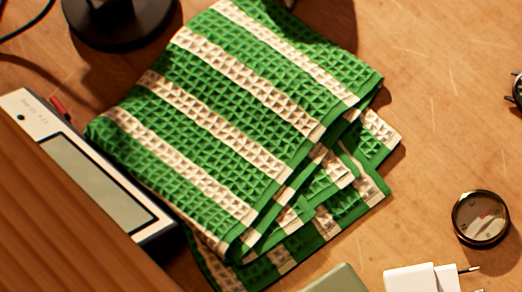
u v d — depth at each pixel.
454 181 1.025
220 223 0.983
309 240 1.009
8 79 1.056
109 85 1.052
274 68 1.014
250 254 0.997
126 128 1.005
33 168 0.518
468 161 1.028
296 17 1.054
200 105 1.018
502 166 1.026
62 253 0.510
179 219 0.989
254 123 1.012
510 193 1.021
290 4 1.054
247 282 1.000
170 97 1.022
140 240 0.959
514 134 1.032
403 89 1.044
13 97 1.002
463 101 1.040
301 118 1.011
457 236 1.014
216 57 1.017
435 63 1.048
